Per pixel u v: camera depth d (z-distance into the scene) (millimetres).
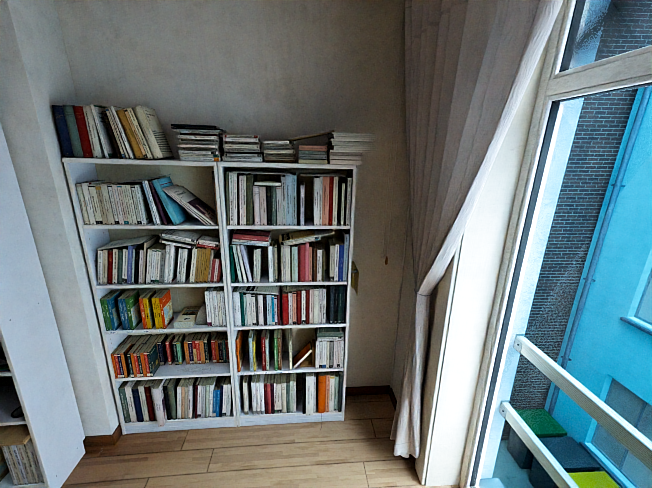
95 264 1774
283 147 1658
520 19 859
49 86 1520
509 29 877
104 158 1603
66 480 1811
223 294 1861
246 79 1736
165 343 2101
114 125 1540
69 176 1589
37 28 1462
